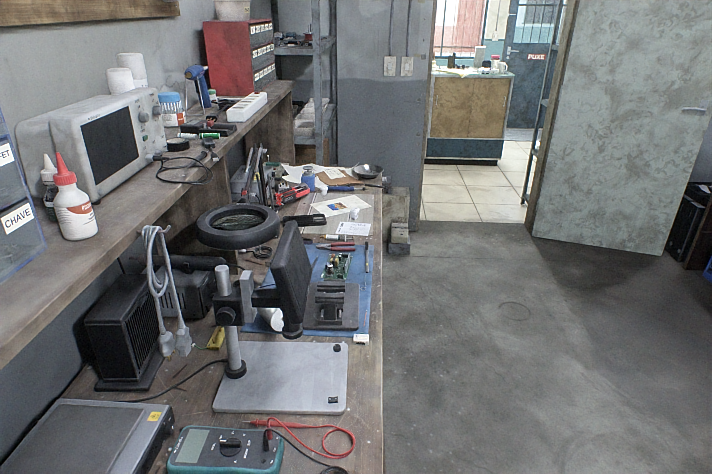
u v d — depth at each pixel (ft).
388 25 9.485
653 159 9.726
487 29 19.492
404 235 10.283
